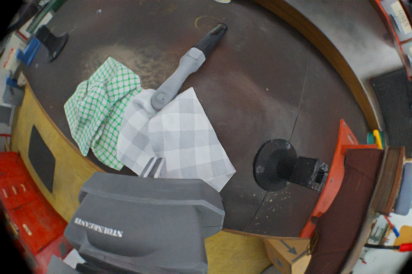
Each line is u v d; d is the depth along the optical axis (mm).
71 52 187
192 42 261
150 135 158
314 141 316
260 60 294
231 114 268
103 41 214
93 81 207
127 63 229
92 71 208
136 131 215
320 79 344
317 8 224
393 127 285
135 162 221
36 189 518
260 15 313
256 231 265
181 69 220
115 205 58
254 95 282
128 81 215
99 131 196
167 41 250
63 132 183
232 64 277
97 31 208
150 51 241
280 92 298
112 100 214
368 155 83
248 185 267
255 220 266
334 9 183
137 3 235
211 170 218
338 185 327
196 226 59
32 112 619
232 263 1100
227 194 256
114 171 212
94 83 189
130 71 216
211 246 1074
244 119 273
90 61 206
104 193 62
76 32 186
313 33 313
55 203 670
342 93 378
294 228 290
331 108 347
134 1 232
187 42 259
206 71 263
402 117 196
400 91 152
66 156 813
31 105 605
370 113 391
